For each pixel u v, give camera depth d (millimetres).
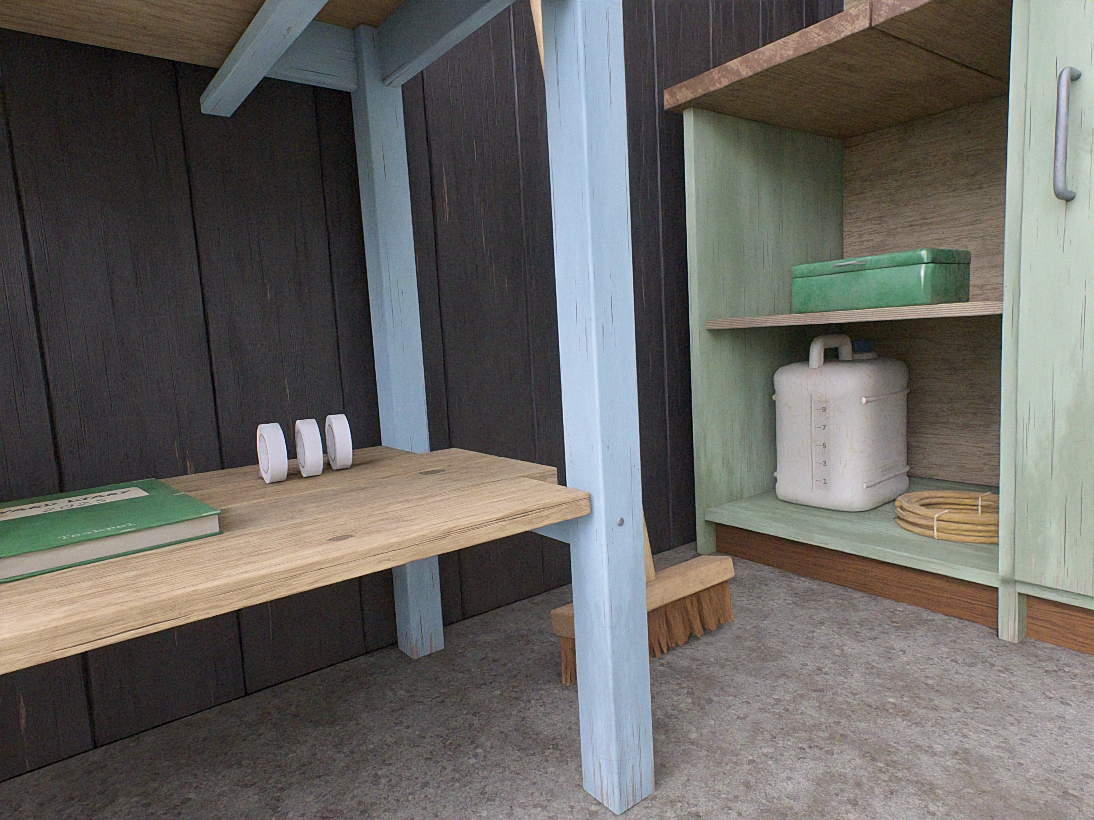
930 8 895
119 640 388
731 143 1291
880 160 1460
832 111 1304
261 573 432
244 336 856
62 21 608
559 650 954
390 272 898
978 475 1378
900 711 767
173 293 807
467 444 1060
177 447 818
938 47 1027
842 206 1533
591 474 599
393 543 485
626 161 587
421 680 893
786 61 1040
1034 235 825
